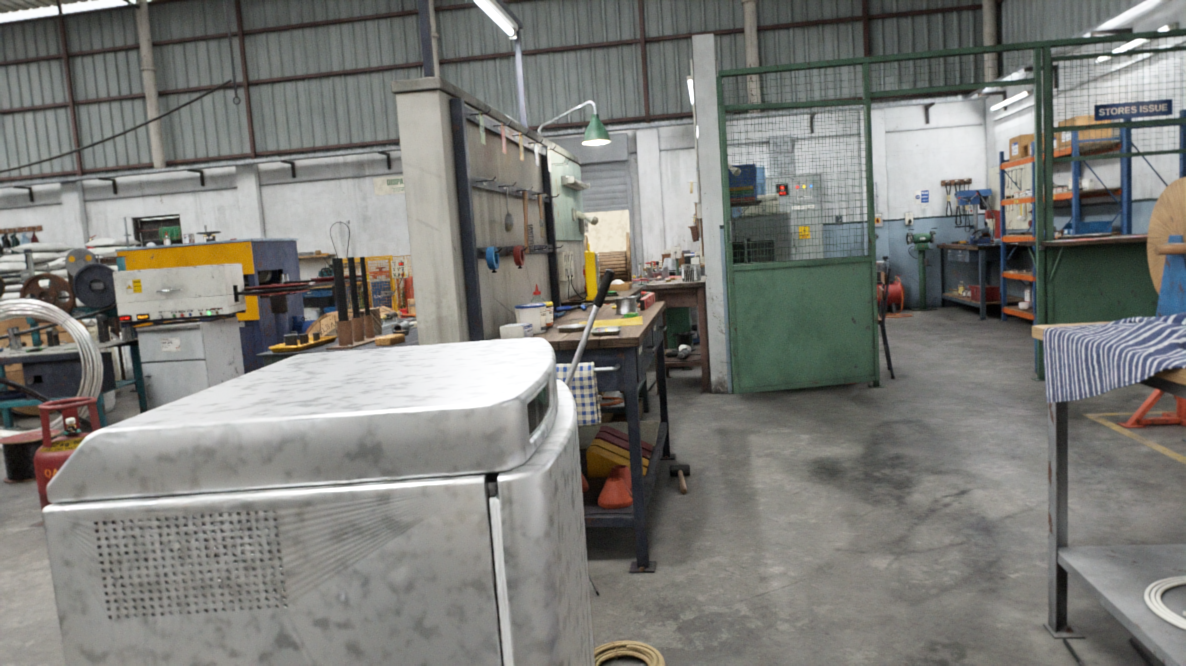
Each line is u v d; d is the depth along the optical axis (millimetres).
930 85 10845
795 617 2407
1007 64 10378
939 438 4291
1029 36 9604
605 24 11331
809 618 2394
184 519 992
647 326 3082
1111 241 5186
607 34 11362
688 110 11330
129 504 991
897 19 10793
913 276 10913
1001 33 10522
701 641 2303
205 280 6216
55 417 6863
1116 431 4176
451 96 2769
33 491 4450
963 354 6933
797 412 5148
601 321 3342
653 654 2183
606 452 3371
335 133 12057
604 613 2522
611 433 3668
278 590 1005
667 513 3411
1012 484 3465
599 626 2437
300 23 11883
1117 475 3480
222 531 1009
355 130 12037
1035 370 5881
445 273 2705
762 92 11157
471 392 1086
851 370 5688
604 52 11376
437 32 11694
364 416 998
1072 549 2177
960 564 2694
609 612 2526
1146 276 5455
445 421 1001
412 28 11738
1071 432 4221
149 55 12116
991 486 3459
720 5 11105
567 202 4808
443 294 2714
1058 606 2224
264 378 1361
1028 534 2906
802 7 10954
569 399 1477
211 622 1007
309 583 1005
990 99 10331
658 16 11216
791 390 5878
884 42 10865
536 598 1023
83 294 6306
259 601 1006
